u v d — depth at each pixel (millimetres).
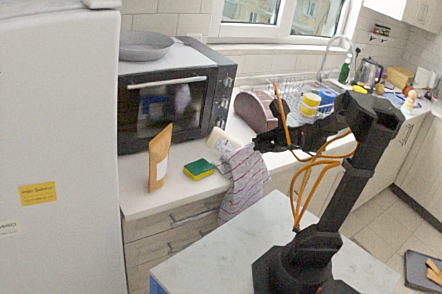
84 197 666
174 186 929
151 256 1033
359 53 2152
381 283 684
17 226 589
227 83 1058
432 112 2070
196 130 1111
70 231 691
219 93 1081
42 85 484
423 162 2248
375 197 2518
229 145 1054
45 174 576
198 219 1068
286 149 820
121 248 832
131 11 1122
